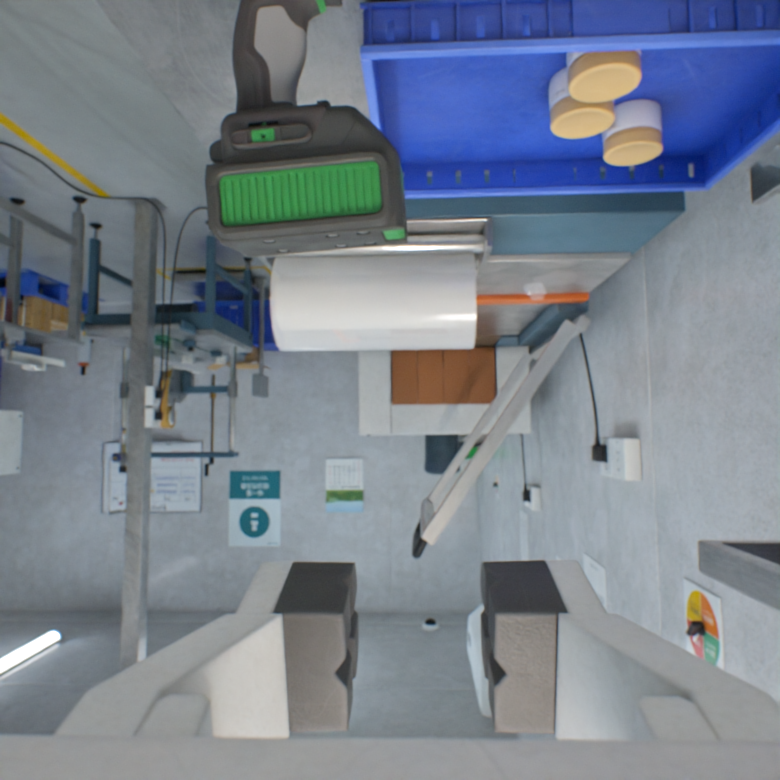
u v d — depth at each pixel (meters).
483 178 0.762
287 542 4.936
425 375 2.099
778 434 0.790
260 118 0.328
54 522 5.038
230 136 0.325
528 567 0.092
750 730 0.057
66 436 5.101
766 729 0.058
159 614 4.807
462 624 4.511
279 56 0.343
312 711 0.084
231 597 4.916
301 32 0.345
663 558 1.167
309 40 0.536
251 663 0.076
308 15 0.350
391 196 0.320
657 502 1.194
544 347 1.659
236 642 0.074
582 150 0.736
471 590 4.835
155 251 2.941
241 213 0.326
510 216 0.871
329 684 0.083
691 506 1.045
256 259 3.918
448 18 0.482
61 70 1.860
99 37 1.707
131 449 2.796
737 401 0.891
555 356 1.310
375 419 2.098
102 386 5.128
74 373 5.150
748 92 0.612
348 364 5.050
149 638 4.250
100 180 2.674
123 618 2.725
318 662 0.082
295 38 0.344
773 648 0.807
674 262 1.103
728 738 0.057
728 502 0.920
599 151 0.739
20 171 2.576
